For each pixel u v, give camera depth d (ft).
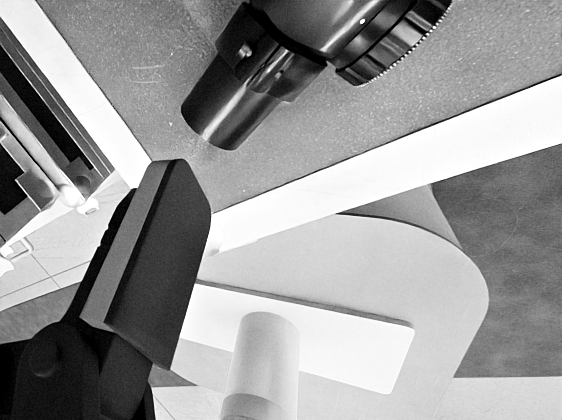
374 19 0.322
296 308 1.704
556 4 0.370
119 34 0.574
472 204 2.052
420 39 0.315
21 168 1.466
